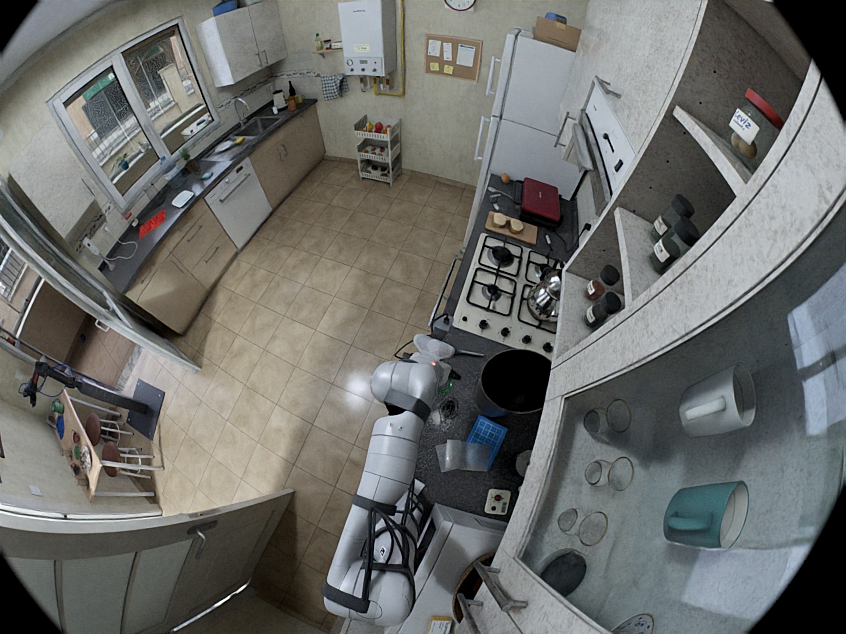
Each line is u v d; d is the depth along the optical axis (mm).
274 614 941
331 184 3043
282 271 2438
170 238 1645
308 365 2012
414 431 356
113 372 1877
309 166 3020
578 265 588
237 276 2424
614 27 371
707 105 172
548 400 477
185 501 1406
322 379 1962
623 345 293
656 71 232
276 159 2460
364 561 251
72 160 727
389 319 2196
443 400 1033
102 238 1347
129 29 637
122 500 1025
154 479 1444
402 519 399
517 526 347
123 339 2069
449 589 498
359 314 2219
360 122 2524
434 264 2451
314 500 1535
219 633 528
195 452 1622
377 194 2926
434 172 2947
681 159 271
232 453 1655
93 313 939
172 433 1672
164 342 1899
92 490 744
